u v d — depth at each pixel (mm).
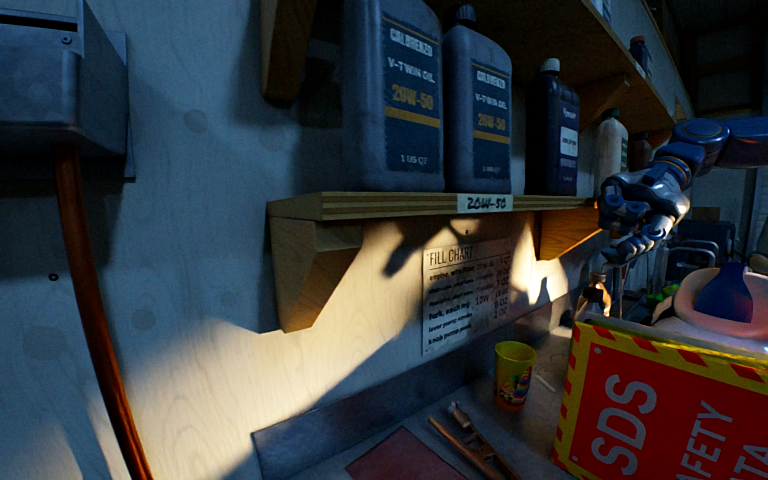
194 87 270
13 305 205
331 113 360
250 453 348
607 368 316
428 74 239
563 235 658
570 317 912
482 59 285
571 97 403
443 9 351
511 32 399
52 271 221
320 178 363
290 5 224
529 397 539
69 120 142
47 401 224
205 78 274
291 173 341
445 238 509
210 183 292
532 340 759
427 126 245
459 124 289
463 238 538
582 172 846
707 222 2371
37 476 219
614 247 894
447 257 512
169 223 274
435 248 493
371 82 210
